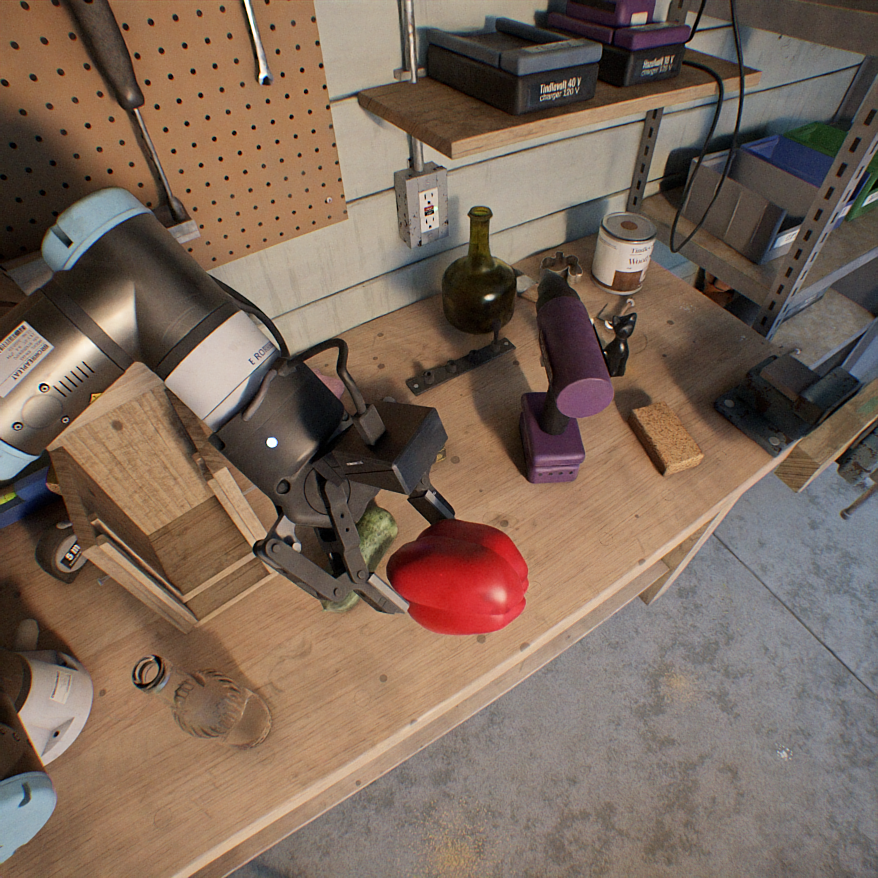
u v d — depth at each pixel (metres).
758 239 0.952
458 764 1.272
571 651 1.447
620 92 0.646
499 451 0.768
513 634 0.603
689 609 1.508
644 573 1.329
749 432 0.766
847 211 1.038
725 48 0.969
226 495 0.507
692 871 1.106
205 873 0.938
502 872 1.120
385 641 0.601
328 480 0.316
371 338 0.926
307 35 0.564
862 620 1.456
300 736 0.535
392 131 0.733
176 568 0.630
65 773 0.507
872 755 1.235
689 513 0.696
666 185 1.169
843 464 0.686
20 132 0.478
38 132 0.486
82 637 0.600
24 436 0.244
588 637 1.470
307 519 0.313
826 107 1.321
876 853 1.114
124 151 0.541
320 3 0.568
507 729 1.323
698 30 0.927
